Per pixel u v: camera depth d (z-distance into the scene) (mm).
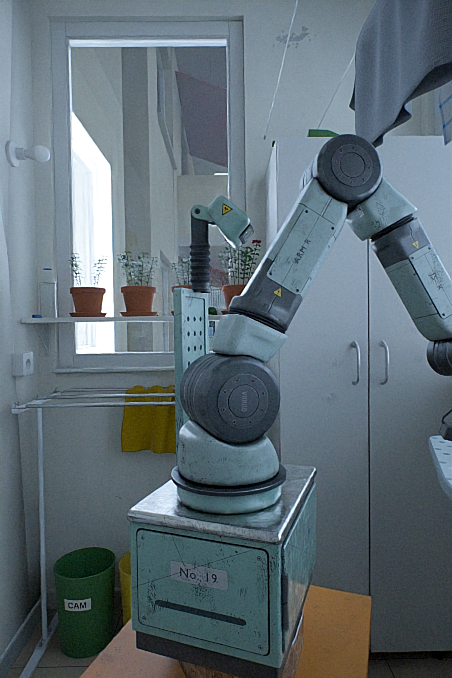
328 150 627
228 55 1857
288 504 589
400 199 651
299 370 1480
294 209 636
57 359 1864
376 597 1505
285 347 1477
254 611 521
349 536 1498
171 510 575
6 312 1571
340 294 1475
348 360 1481
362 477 1493
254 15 1819
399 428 1490
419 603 1507
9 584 1564
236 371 573
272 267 612
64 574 1714
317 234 625
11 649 1553
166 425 1785
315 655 641
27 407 1452
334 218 631
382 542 1500
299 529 603
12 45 1647
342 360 1481
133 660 636
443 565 1505
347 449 1489
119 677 606
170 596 560
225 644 535
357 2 1823
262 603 517
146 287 1688
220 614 536
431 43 739
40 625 1764
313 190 630
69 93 1854
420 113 1839
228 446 562
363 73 1065
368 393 1496
